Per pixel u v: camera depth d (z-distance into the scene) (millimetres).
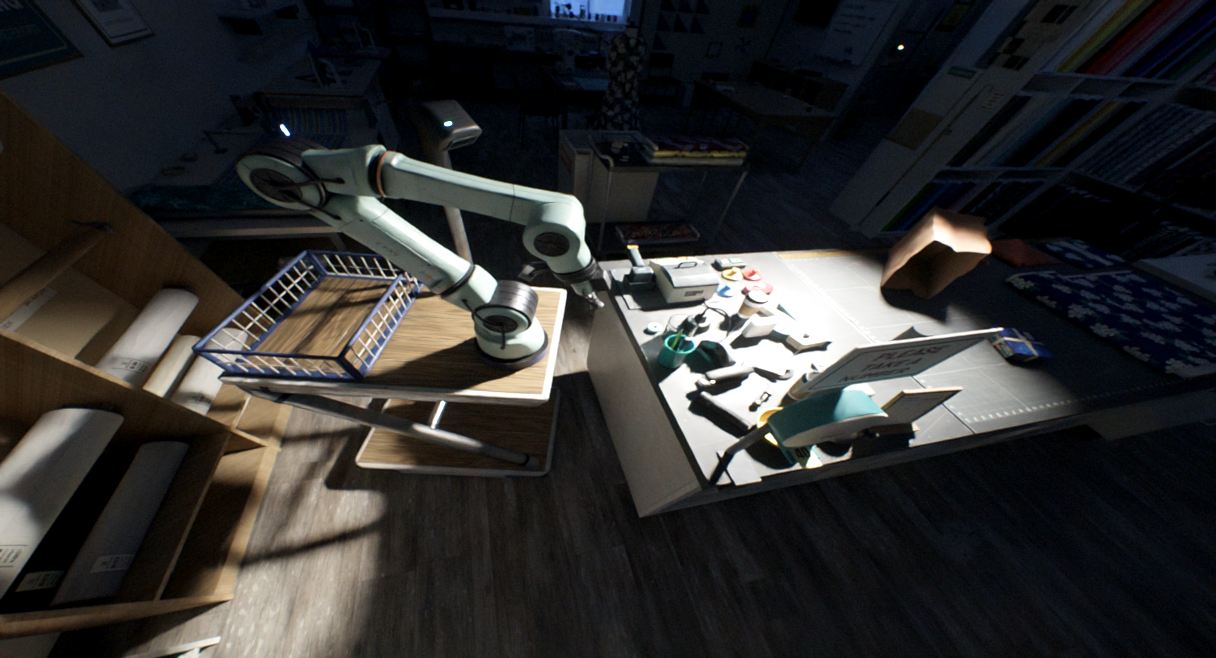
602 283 610
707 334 1113
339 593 1258
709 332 1120
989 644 1302
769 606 1330
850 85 5130
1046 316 1325
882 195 3285
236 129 2106
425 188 530
